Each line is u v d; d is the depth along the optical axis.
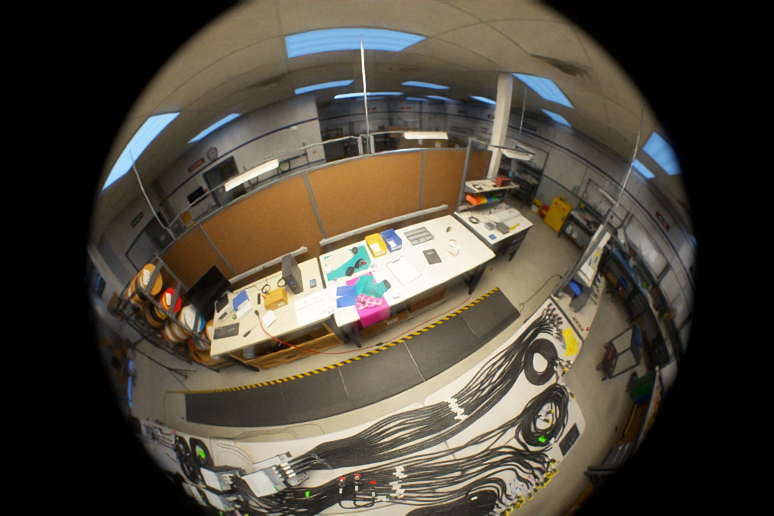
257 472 0.330
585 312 1.274
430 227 2.145
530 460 0.481
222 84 0.441
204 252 1.144
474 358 1.845
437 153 1.649
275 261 1.647
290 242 1.663
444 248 1.888
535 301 2.268
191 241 0.981
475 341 1.971
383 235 1.952
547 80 0.585
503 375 1.074
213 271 1.146
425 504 0.412
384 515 0.347
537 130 2.871
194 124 0.767
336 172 1.397
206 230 1.043
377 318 1.514
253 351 1.447
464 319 2.205
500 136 1.651
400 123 7.066
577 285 1.271
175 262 0.935
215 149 2.005
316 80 1.627
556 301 1.453
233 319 1.327
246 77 0.598
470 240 1.971
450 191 2.129
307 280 1.657
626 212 1.336
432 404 1.006
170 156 0.959
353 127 6.393
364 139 7.042
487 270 2.750
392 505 0.431
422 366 1.833
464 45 0.595
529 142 3.356
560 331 1.192
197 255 1.102
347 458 0.720
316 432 1.289
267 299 1.373
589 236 2.715
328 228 1.776
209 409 1.065
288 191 1.304
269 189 1.198
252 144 2.522
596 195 2.110
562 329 1.188
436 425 0.889
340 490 0.483
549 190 3.531
